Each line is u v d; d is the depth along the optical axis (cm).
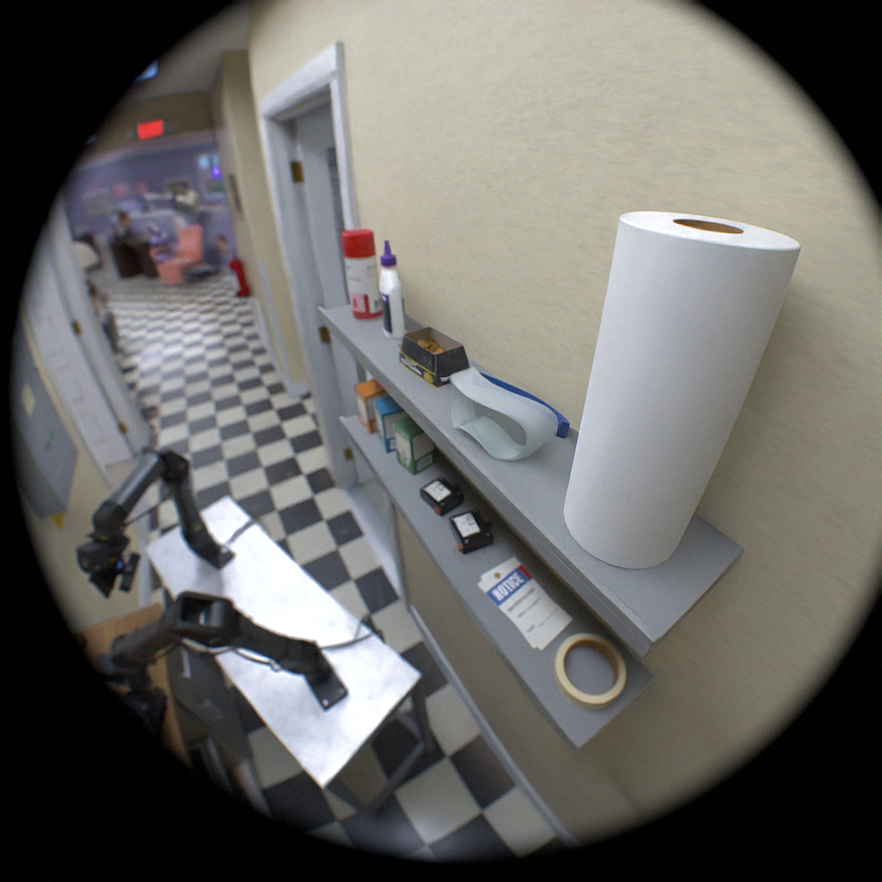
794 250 20.3
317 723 88.8
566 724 47.9
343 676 98.9
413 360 63.2
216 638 72.1
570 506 37.5
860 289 23.0
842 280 23.9
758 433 32.5
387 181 76.0
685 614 31.5
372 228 89.0
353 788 127.0
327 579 203.3
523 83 41.6
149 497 246.2
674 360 24.1
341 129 83.3
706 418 25.6
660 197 33.6
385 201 79.4
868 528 25.9
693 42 26.1
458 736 144.4
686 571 34.4
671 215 27.6
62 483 118.1
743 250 19.7
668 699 51.3
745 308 21.4
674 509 30.5
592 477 32.9
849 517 27.2
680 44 27.0
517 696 102.3
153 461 102.0
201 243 647.1
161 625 69.5
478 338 65.6
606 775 73.3
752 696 38.8
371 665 101.7
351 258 76.7
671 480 28.7
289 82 105.5
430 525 76.2
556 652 56.2
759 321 22.1
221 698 127.6
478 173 53.0
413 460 85.2
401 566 168.3
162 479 110.4
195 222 673.8
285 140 153.2
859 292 23.1
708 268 20.8
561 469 45.9
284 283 305.0
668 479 28.7
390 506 148.2
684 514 31.5
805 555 31.1
